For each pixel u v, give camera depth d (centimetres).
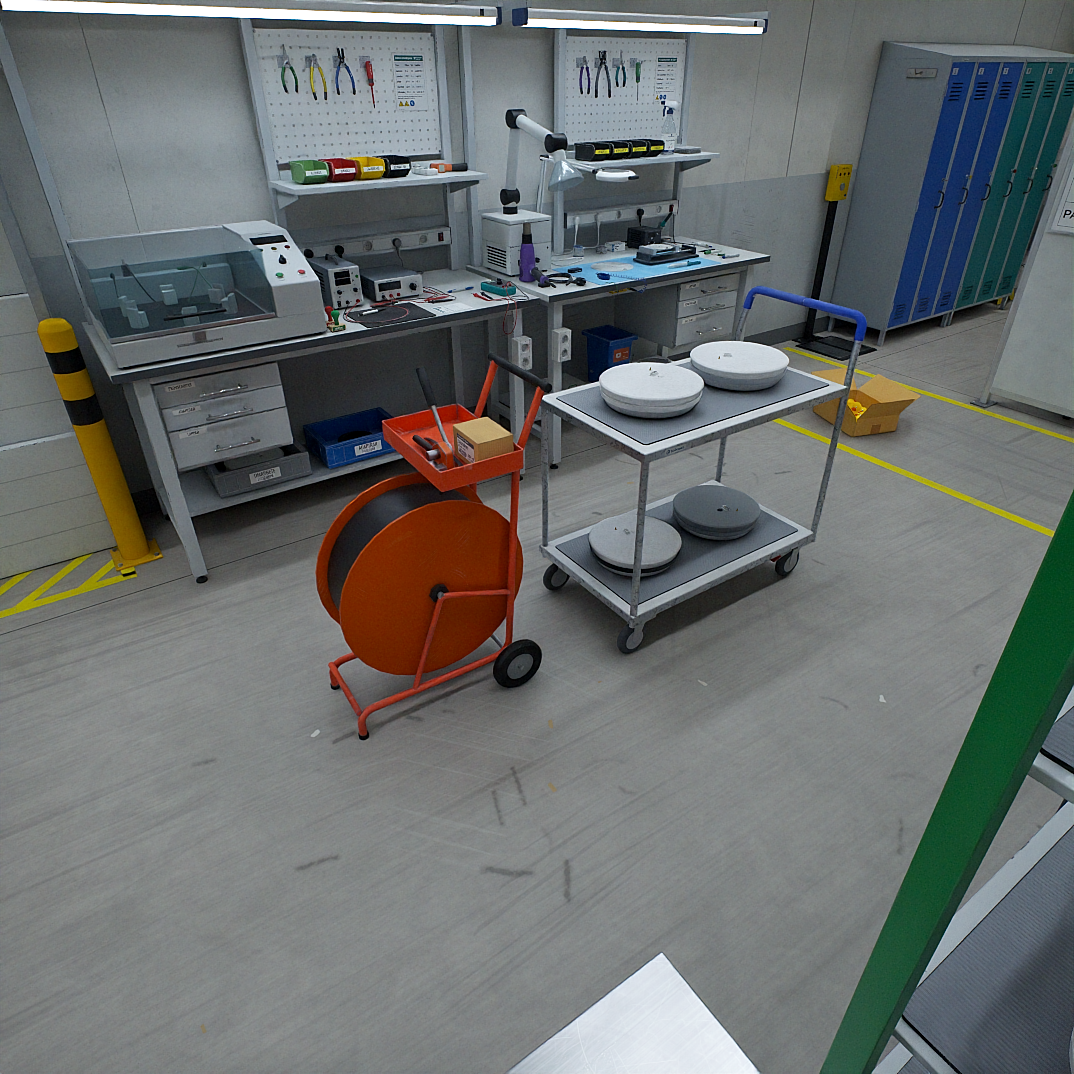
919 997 73.2
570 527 329.4
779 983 164.0
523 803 204.8
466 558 218.6
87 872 187.7
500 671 234.8
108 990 163.4
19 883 185.2
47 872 187.8
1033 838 88.8
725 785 209.7
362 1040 154.7
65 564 306.3
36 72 254.1
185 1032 156.2
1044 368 414.8
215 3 228.6
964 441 404.1
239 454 285.9
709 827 198.0
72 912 178.7
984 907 81.5
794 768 214.7
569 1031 87.4
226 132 293.5
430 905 179.8
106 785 210.7
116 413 315.5
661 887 183.5
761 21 347.5
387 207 342.6
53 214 266.7
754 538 283.0
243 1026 157.1
